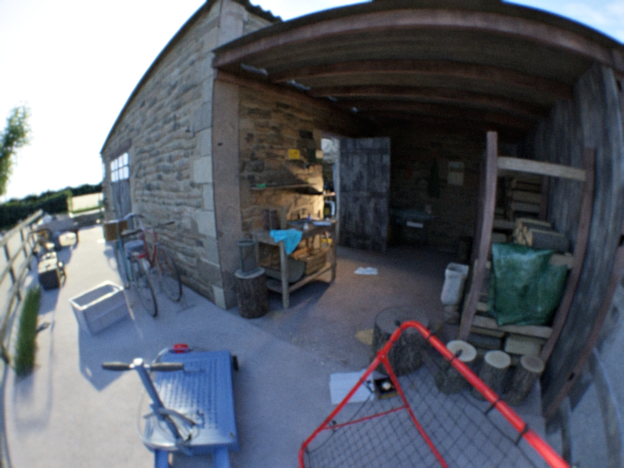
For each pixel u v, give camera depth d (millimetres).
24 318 1445
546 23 568
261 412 1349
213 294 2685
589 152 831
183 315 2438
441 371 1450
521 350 1400
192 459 922
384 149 4058
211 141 2177
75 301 1892
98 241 5371
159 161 2968
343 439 1151
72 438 703
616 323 549
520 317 1287
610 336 570
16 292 1765
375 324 1713
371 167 4290
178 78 2416
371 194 4380
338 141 4590
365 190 4452
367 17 1108
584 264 970
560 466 183
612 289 646
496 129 3085
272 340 2131
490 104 1966
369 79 2547
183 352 1637
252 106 2510
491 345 1514
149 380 721
